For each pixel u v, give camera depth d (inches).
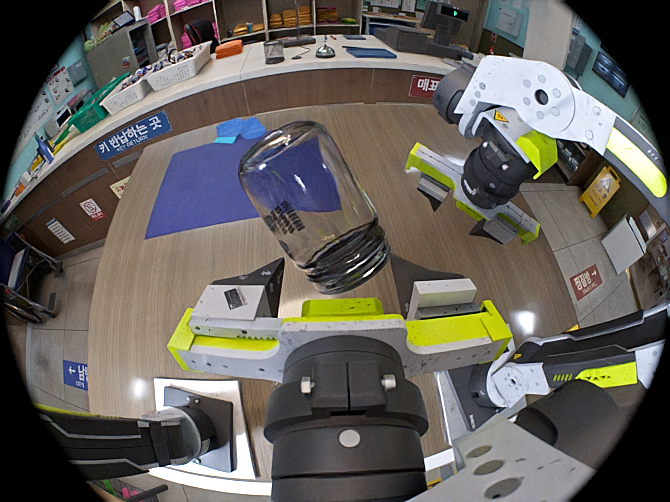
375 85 37.15
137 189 23.97
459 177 10.14
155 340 15.83
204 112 34.45
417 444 2.56
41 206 30.05
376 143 27.06
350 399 2.48
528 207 23.55
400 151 26.52
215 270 19.06
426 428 3.09
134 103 29.44
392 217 21.87
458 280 5.52
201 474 10.92
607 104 42.11
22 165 30.52
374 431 2.45
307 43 36.80
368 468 2.01
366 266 6.95
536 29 29.06
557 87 3.39
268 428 2.87
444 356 4.38
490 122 6.67
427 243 20.67
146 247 19.96
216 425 12.39
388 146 26.88
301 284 18.72
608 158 3.00
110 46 40.23
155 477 26.48
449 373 14.50
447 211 22.46
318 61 30.87
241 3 72.97
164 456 6.53
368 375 2.73
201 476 10.90
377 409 2.53
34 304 30.01
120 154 33.84
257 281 5.80
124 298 17.28
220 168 24.82
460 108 6.90
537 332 16.54
